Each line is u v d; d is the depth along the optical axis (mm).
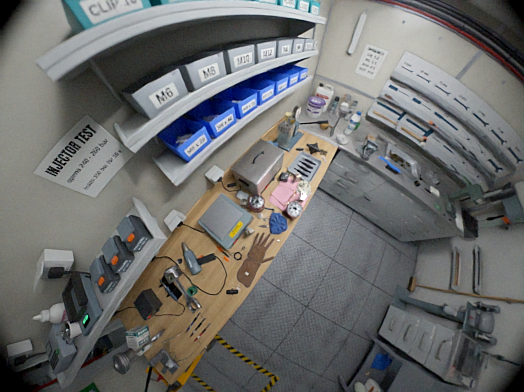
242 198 776
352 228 1541
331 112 1204
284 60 370
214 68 232
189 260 585
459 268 635
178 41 210
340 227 1557
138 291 538
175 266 578
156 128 201
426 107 605
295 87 564
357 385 538
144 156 333
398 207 1018
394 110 817
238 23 279
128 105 218
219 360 890
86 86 120
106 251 242
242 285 590
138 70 188
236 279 603
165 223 569
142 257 270
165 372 322
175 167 349
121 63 150
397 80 632
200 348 429
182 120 370
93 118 164
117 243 270
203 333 469
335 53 773
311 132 1071
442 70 363
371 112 938
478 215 636
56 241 153
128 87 187
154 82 158
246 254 661
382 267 1281
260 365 874
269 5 177
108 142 217
